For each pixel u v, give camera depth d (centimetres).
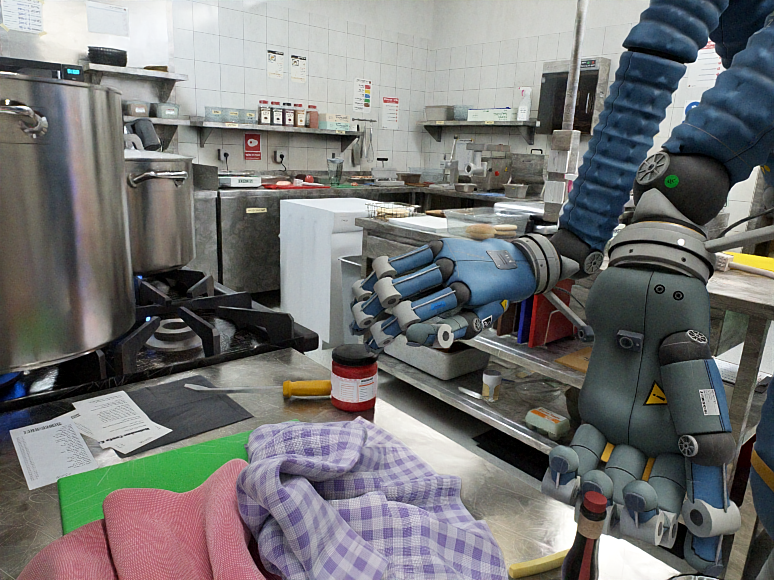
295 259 351.7
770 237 44.5
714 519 41.7
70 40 355.0
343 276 299.8
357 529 46.9
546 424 206.9
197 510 50.3
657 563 50.2
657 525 39.9
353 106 506.6
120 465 57.8
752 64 46.8
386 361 274.7
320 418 73.7
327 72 481.9
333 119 470.3
